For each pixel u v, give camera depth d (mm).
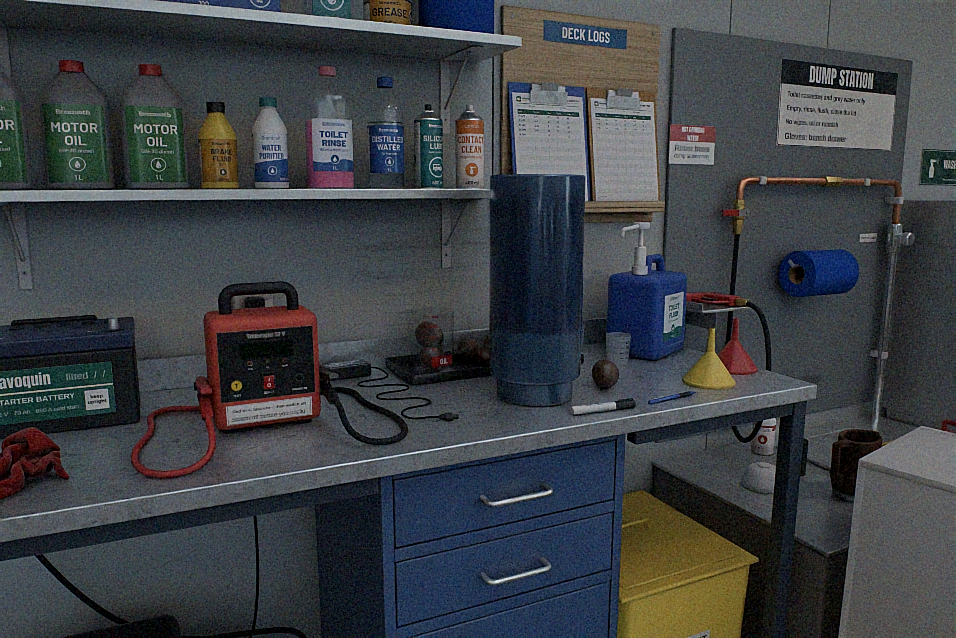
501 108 1780
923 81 2472
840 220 2374
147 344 1519
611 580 1460
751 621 1868
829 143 2290
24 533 937
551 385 1400
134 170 1331
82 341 1246
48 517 947
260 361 1244
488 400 1461
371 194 1456
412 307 1771
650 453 2193
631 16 1910
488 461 1283
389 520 1215
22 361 1212
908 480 1417
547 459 1339
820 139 2269
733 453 2257
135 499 992
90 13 1237
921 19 2417
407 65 1666
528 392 1412
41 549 967
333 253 1663
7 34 1318
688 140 2038
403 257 1740
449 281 1804
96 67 1394
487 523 1303
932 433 1652
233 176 1402
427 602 1275
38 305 1418
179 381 1543
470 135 1592
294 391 1279
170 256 1511
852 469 1872
